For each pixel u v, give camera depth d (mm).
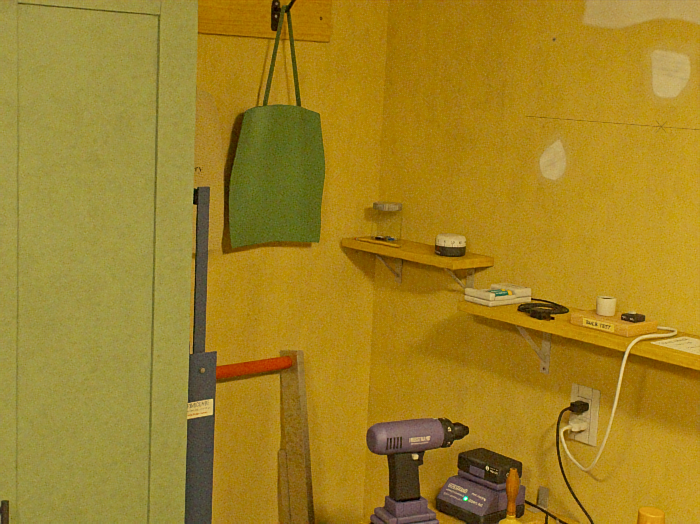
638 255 2236
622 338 2088
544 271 2414
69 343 1833
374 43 2705
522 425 2487
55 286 1803
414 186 2689
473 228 2557
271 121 2460
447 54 2583
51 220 1782
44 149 1757
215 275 2510
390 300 2777
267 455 2679
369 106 2724
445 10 2579
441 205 2627
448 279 2626
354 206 2739
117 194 1849
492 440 2556
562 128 2354
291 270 2644
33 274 1776
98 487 1906
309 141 2554
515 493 2186
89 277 1839
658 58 2173
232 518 2639
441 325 2652
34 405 1809
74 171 1795
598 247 2306
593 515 2359
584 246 2332
